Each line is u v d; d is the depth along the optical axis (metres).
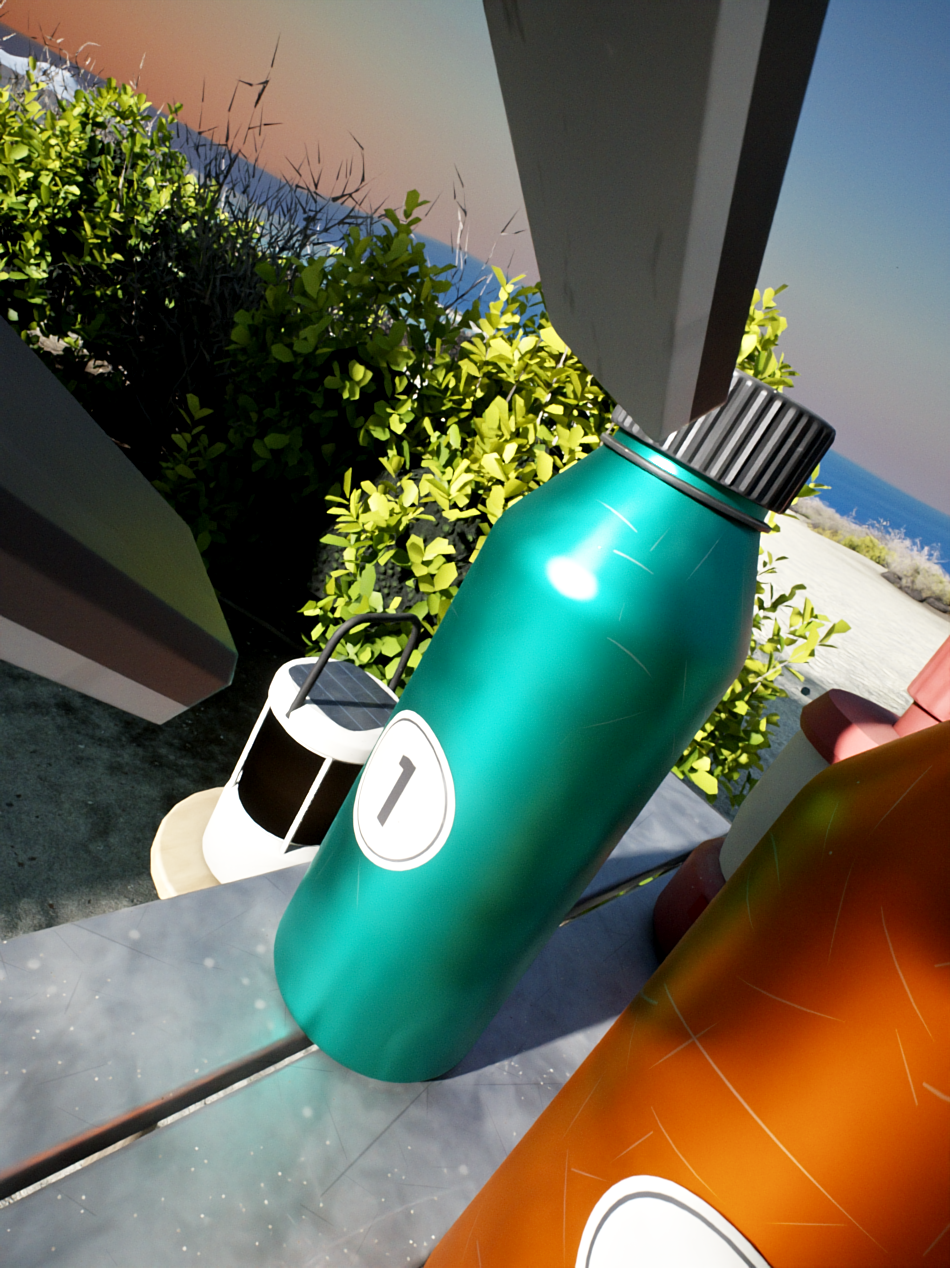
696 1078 0.118
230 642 0.067
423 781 0.190
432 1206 0.196
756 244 0.052
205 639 0.062
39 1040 0.185
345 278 1.513
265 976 0.231
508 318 1.491
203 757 1.433
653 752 0.180
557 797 0.179
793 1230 0.103
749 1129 0.109
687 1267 0.112
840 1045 0.102
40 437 0.050
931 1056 0.094
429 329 1.882
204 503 1.856
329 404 1.576
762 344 1.693
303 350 1.433
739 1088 0.111
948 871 0.099
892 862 0.104
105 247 2.396
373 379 1.651
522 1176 0.150
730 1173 0.110
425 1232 0.190
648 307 0.057
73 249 2.529
